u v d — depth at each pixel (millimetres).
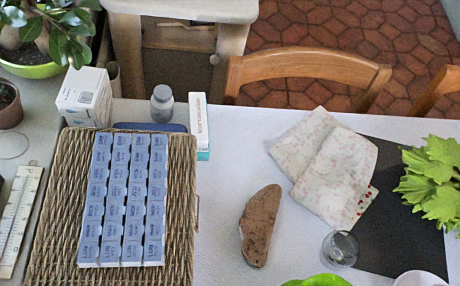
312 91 1993
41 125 774
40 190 708
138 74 1229
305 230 789
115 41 1103
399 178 878
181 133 719
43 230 600
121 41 1091
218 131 881
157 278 590
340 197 814
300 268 749
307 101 1956
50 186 633
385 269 767
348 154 877
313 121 931
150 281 584
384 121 961
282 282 731
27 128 767
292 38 2171
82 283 571
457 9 2364
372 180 866
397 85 2093
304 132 911
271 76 945
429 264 785
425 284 756
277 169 852
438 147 822
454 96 2108
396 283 737
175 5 985
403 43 2270
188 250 616
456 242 822
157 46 1150
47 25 808
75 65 653
